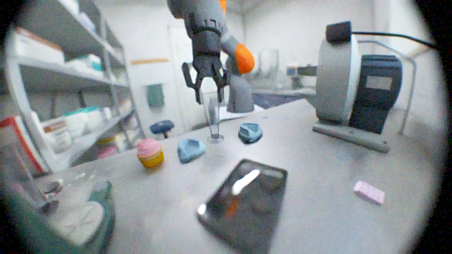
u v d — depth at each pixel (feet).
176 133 7.451
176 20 5.401
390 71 0.407
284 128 1.154
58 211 0.282
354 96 0.712
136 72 5.174
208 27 0.670
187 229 0.347
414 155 0.319
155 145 0.744
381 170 0.372
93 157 2.380
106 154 2.266
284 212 0.371
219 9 0.643
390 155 0.432
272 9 5.549
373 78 0.524
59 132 0.906
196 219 0.387
